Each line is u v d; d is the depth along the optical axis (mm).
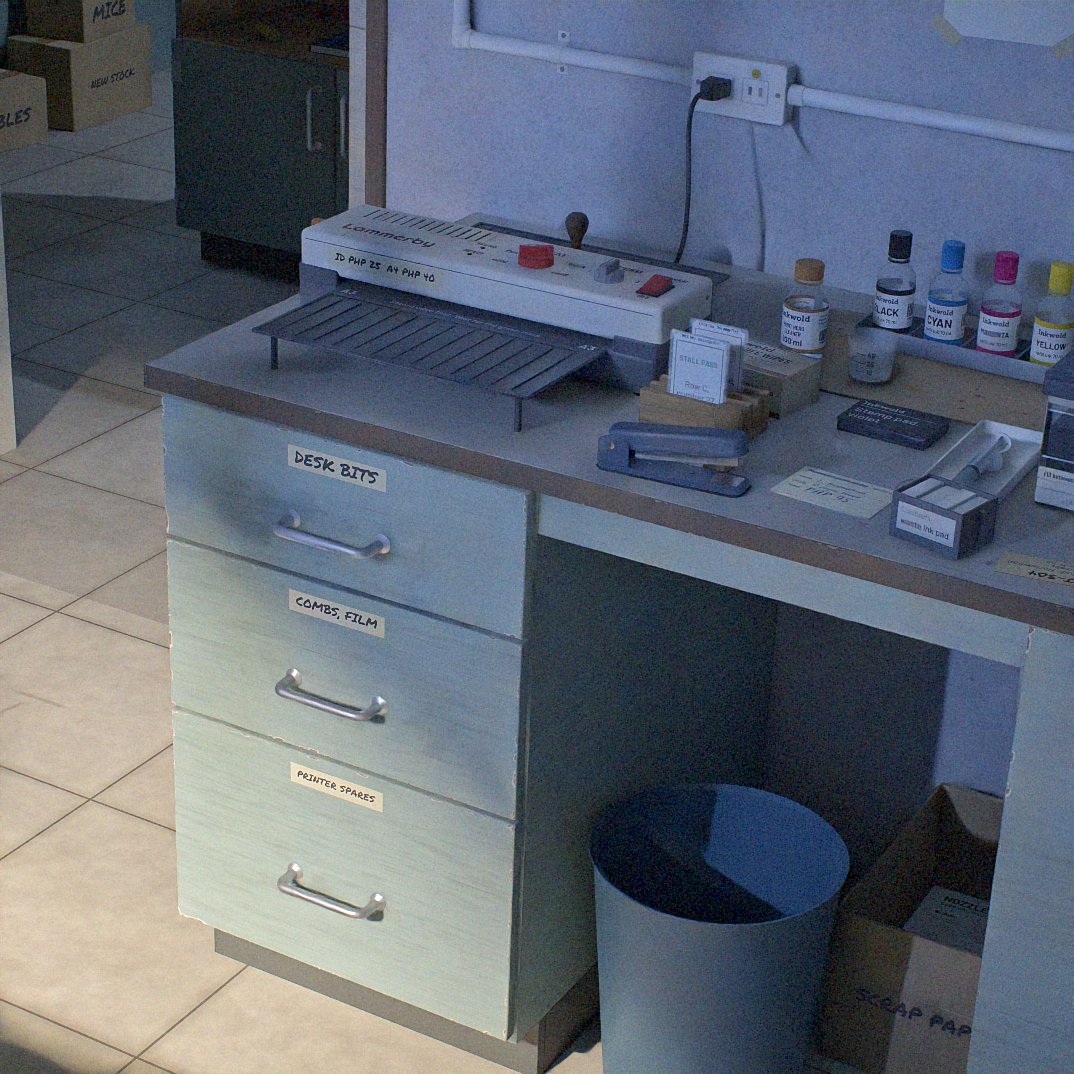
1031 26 2521
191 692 2587
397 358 2354
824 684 2954
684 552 2212
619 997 2504
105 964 2793
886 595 2117
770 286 2740
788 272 2775
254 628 2504
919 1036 2603
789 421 2358
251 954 2791
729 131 2749
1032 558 2081
